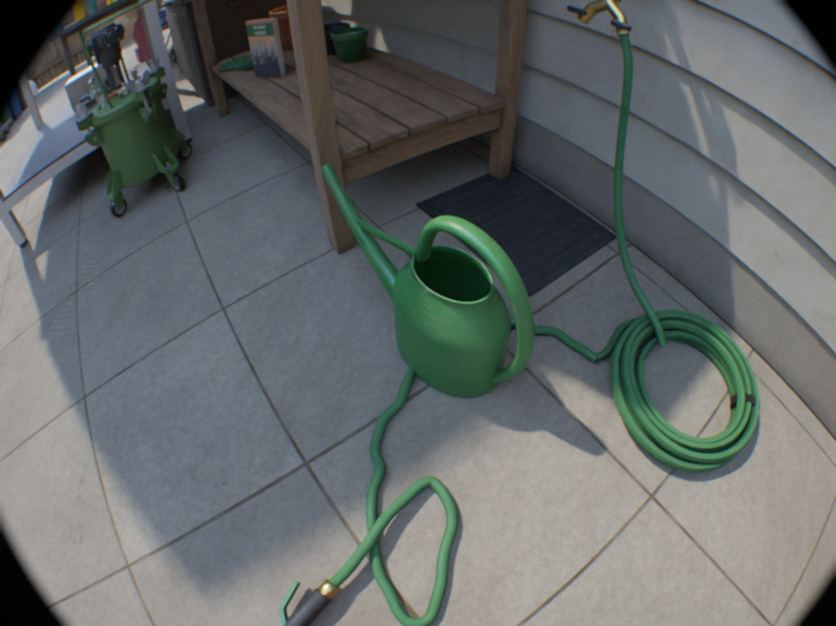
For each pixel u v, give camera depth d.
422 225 0.980
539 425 0.677
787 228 0.576
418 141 0.855
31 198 1.288
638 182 0.841
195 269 0.909
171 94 1.160
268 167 1.171
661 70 0.640
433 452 0.652
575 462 0.634
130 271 0.916
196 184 1.145
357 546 0.557
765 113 0.498
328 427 0.677
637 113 0.743
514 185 1.077
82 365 0.736
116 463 0.606
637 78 0.695
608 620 0.469
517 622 0.482
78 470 0.584
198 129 1.416
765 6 0.369
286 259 0.918
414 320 0.621
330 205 0.814
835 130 0.388
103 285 0.890
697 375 0.723
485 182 1.083
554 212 1.008
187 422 0.671
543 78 0.902
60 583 0.432
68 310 0.839
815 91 0.387
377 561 0.530
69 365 0.734
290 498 0.599
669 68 0.623
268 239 0.963
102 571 0.473
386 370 0.744
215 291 0.864
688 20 0.519
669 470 0.611
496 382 0.672
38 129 1.401
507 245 0.933
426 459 0.644
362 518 0.585
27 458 0.576
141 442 0.638
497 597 0.508
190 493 0.590
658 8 0.552
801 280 0.586
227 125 1.405
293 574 0.524
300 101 0.931
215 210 1.050
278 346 0.775
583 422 0.677
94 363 0.740
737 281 0.733
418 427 0.678
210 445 0.647
